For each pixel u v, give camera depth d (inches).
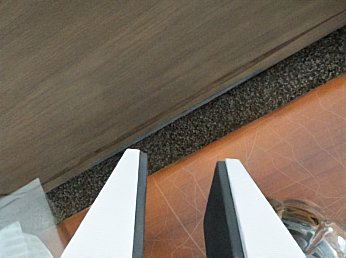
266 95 26.88
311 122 6.71
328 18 20.12
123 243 2.63
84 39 11.60
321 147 6.61
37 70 12.06
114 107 19.59
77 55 12.45
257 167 6.98
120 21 11.65
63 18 9.83
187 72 19.48
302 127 6.76
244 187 3.19
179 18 13.58
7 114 14.47
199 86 22.07
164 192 7.61
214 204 3.43
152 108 22.09
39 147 20.20
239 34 17.76
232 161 3.47
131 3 10.91
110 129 22.29
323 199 6.53
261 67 23.23
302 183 6.67
